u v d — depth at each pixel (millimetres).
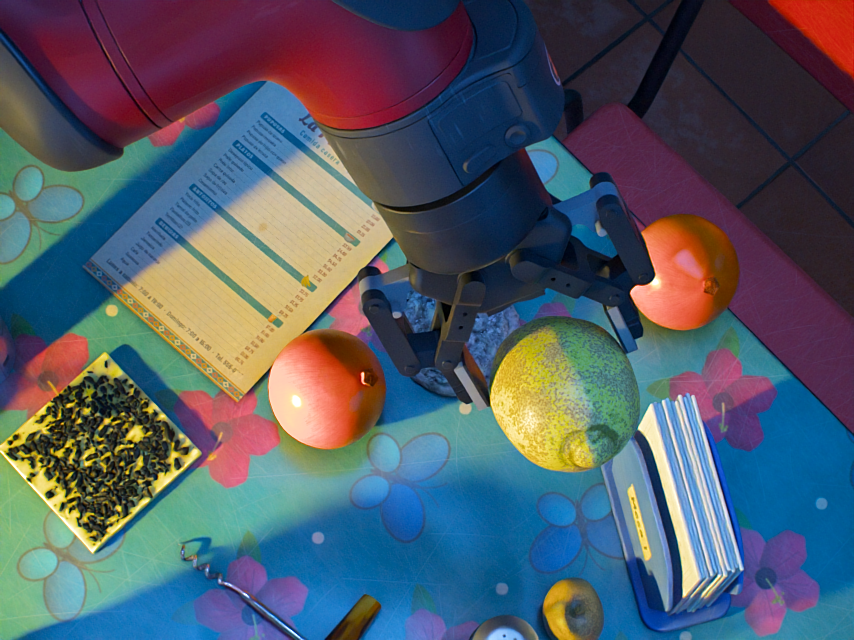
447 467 1268
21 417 1267
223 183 1332
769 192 2176
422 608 1234
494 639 1143
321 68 774
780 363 1304
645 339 1306
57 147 764
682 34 1609
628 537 1249
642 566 1227
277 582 1236
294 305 1301
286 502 1255
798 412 1292
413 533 1251
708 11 2257
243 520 1249
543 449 937
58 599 1225
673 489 1144
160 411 1265
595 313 1311
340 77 778
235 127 1345
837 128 2210
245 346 1289
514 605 1237
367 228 1323
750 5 1520
